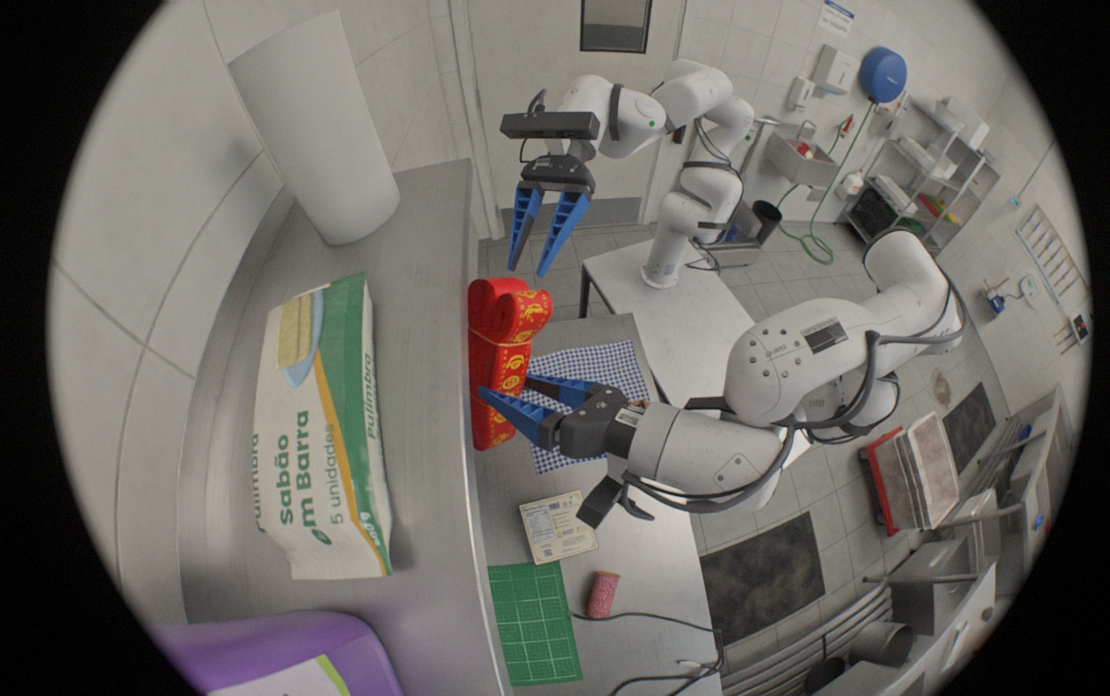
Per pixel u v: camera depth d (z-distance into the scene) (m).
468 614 0.144
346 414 0.164
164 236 0.137
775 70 1.322
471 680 0.118
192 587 0.087
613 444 0.295
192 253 0.177
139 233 0.106
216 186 0.199
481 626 0.140
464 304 0.274
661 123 0.415
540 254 2.203
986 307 1.775
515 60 1.245
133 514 0.064
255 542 0.144
